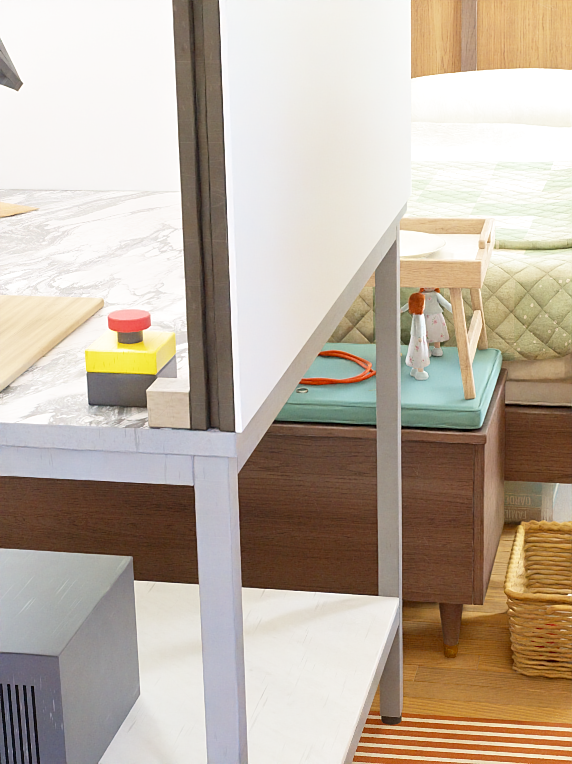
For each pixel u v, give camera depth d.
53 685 2.006
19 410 1.554
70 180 2.569
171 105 2.501
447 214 3.535
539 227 3.383
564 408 3.208
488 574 2.897
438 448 2.762
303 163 1.693
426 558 2.825
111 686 2.201
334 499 2.830
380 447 2.547
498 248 3.256
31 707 2.022
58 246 2.204
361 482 2.810
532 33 4.971
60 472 1.537
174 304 1.904
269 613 2.572
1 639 2.040
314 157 1.747
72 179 2.568
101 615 2.148
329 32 1.801
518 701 2.760
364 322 3.156
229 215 1.420
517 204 3.613
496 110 4.576
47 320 1.813
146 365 1.538
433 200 3.679
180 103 1.400
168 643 2.484
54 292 1.972
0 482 2.959
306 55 1.688
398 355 2.509
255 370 1.519
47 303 1.883
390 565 2.602
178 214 2.379
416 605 3.120
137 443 1.501
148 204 2.453
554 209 3.529
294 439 2.813
